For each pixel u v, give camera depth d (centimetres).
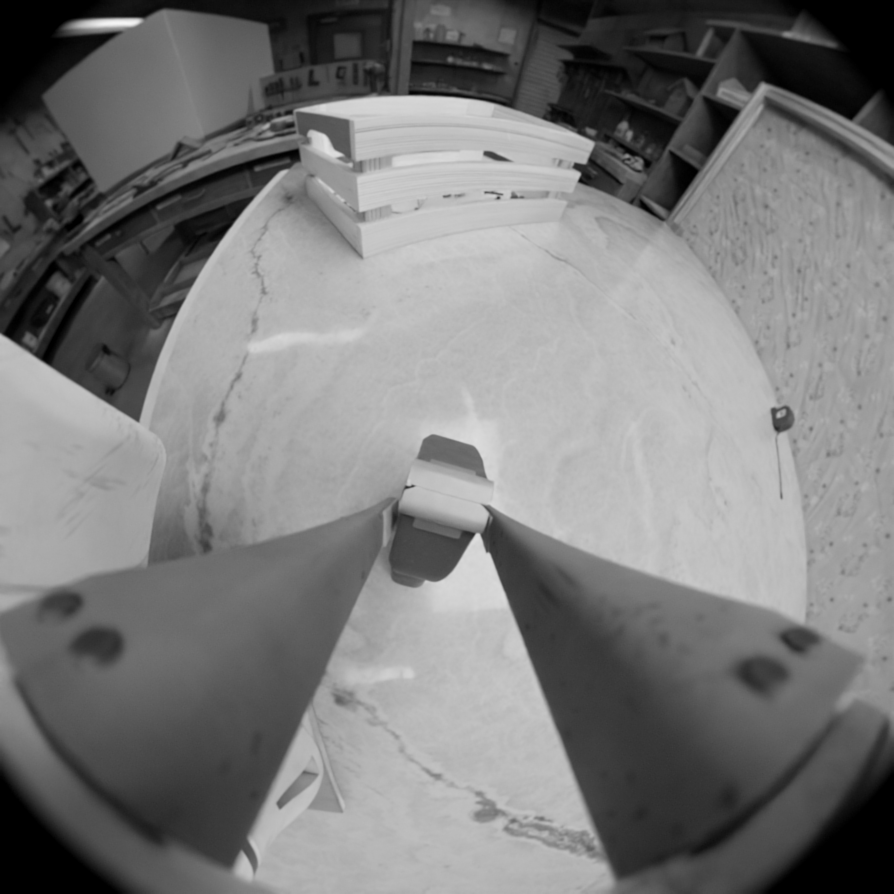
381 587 20.1
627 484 25.5
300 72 80.1
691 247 57.5
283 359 25.3
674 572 22.9
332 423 23.9
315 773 10.5
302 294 28.3
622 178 74.8
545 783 13.3
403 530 9.0
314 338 26.4
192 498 19.6
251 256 30.2
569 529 23.4
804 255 20.1
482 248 34.4
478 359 27.7
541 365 28.5
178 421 21.6
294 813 6.0
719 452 29.3
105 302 113.4
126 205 35.8
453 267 32.1
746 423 33.1
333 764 12.8
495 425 25.7
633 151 94.7
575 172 29.9
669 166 57.2
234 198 63.9
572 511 23.9
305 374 25.0
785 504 29.4
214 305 26.7
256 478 21.4
